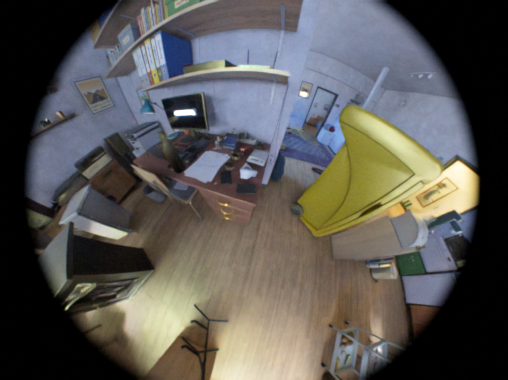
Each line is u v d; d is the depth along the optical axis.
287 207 1.288
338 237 0.887
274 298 0.594
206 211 1.124
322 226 0.892
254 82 0.529
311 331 0.332
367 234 0.543
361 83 1.393
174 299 0.456
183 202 0.711
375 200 0.393
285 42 0.273
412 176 0.174
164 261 0.662
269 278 0.725
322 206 0.837
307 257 0.867
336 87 1.896
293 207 1.178
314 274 0.736
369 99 1.178
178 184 0.788
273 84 0.511
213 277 0.680
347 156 0.497
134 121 0.938
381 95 1.263
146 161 0.585
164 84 0.408
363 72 1.105
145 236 0.756
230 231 1.011
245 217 0.763
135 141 0.760
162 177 0.923
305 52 0.290
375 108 1.639
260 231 1.048
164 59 0.249
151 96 0.655
